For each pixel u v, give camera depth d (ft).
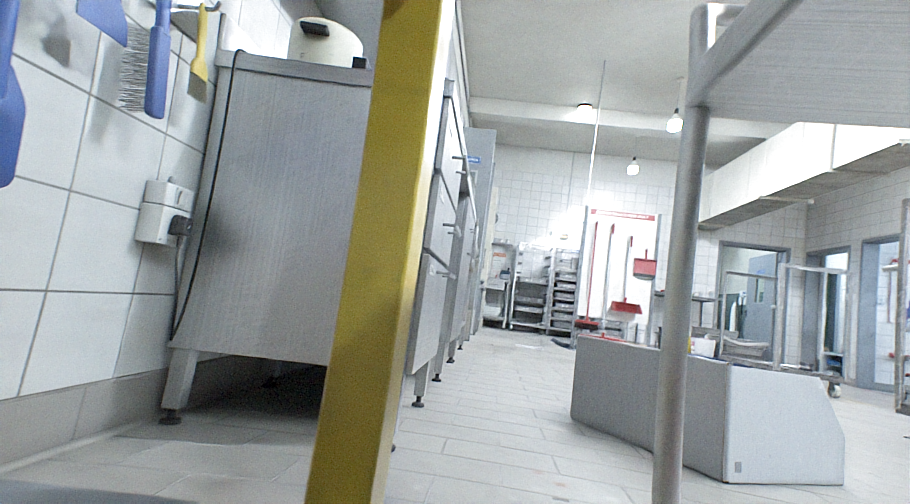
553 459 4.402
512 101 26.484
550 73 23.089
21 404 3.048
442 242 4.907
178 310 4.132
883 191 26.463
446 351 12.254
